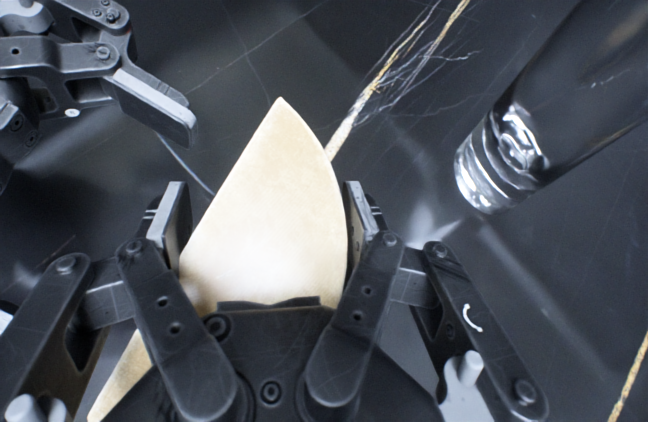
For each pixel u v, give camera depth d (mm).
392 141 237
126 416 63
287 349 80
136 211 190
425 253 112
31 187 184
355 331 78
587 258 233
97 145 199
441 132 248
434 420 69
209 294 124
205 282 125
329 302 133
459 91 266
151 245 102
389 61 263
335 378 66
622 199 258
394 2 290
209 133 215
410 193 225
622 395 202
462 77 272
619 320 220
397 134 240
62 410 69
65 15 134
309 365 67
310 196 138
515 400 73
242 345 79
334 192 141
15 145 122
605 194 257
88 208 186
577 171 260
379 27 275
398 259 109
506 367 80
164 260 111
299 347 80
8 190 181
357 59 258
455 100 262
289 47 251
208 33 243
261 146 138
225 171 208
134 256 97
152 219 120
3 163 121
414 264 115
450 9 300
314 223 137
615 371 207
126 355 116
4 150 119
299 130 142
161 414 65
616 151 276
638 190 265
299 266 132
